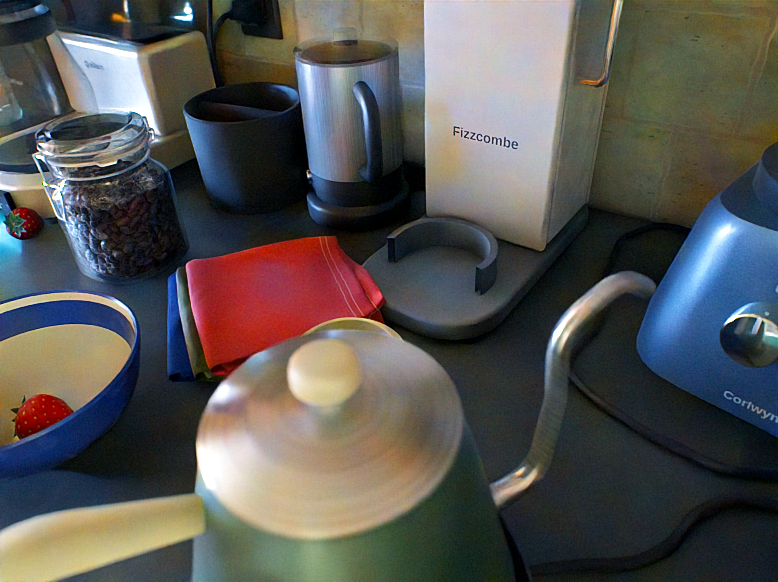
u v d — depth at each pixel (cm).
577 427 41.0
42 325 45.8
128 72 70.5
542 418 29.5
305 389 20.3
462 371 45.8
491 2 44.9
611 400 42.8
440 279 51.4
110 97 75.5
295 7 73.0
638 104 56.5
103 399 36.6
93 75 75.1
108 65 72.1
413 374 23.5
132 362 38.9
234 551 20.5
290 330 47.0
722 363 38.7
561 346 26.3
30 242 64.5
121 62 70.3
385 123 57.8
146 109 72.3
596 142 56.3
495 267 49.8
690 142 55.7
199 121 61.5
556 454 39.3
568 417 41.8
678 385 41.7
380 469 20.0
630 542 34.3
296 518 19.1
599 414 41.9
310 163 61.9
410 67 68.2
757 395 37.8
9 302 44.6
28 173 67.2
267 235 63.3
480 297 49.1
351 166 58.9
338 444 20.6
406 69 68.7
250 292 51.0
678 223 60.2
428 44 49.8
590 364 45.8
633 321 49.5
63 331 46.2
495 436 40.8
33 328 45.7
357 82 54.1
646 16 52.4
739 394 38.7
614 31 42.9
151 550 35.3
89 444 38.1
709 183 56.6
